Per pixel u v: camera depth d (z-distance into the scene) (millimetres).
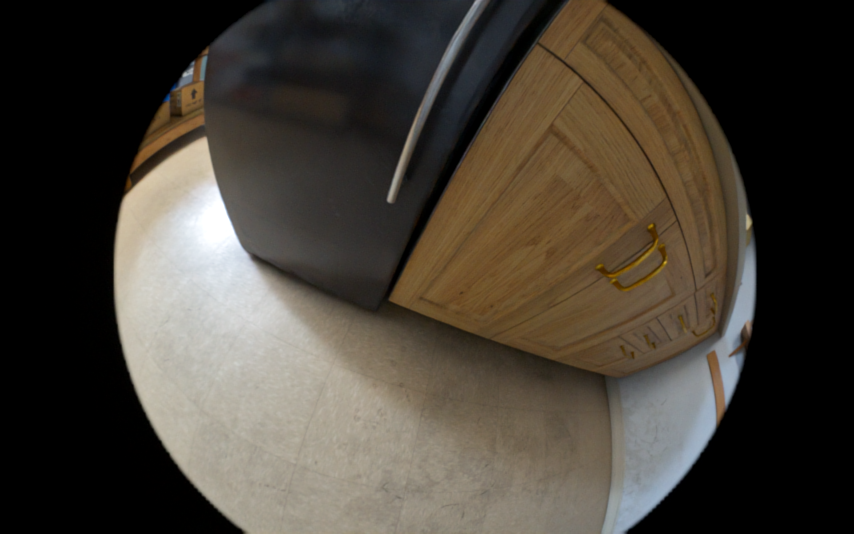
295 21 74
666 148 123
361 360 515
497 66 127
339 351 501
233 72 103
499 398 623
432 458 422
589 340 533
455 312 537
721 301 230
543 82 137
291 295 521
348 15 85
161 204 328
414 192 257
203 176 524
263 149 221
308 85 151
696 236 177
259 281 488
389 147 213
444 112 173
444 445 458
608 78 103
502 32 96
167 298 269
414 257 389
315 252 405
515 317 493
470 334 741
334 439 360
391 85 155
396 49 123
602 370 767
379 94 164
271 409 328
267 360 390
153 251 264
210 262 416
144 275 213
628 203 206
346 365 488
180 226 379
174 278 308
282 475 239
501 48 110
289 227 356
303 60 123
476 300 467
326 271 457
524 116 173
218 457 165
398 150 214
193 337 290
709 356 344
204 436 173
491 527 301
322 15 78
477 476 422
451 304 505
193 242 399
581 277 338
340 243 366
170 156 405
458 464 432
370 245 355
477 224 307
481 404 584
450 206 287
